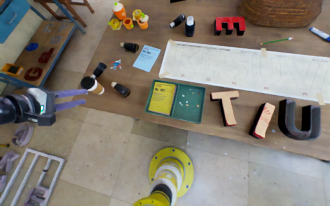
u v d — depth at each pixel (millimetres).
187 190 1126
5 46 1571
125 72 699
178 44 718
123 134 1389
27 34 1749
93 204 1203
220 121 566
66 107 401
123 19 827
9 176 1365
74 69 1744
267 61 631
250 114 563
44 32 1761
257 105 572
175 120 587
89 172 1298
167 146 1304
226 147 1247
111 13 2035
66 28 1743
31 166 1351
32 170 1361
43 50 1652
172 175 821
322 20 682
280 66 616
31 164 1358
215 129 557
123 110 628
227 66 644
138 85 665
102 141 1387
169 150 1247
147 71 686
